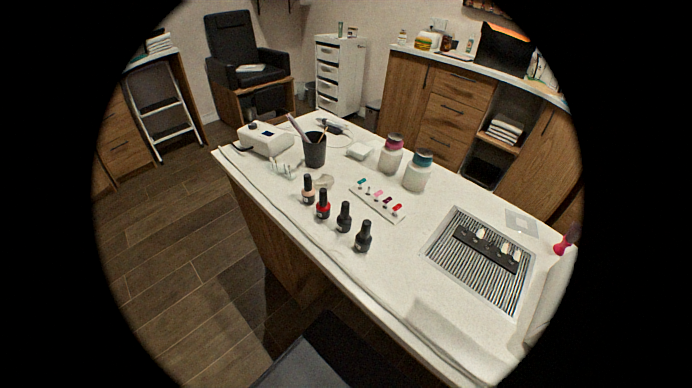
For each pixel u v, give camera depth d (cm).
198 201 151.8
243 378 80.7
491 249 43.1
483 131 143.8
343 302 107.2
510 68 111.9
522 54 102.9
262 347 90.5
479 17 133.3
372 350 54.8
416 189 55.2
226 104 212.4
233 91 186.4
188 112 184.9
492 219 50.1
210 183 166.0
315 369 50.6
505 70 114.4
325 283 106.1
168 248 122.8
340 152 67.9
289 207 50.4
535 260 41.8
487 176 170.8
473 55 139.9
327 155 66.4
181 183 164.7
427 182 59.0
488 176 170.9
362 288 37.1
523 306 34.8
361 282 38.3
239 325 96.4
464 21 142.4
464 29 145.7
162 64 175.4
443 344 31.1
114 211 139.7
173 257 118.8
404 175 56.0
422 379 83.0
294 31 255.0
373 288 37.6
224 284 110.2
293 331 96.4
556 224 127.5
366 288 36.9
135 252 118.3
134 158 158.7
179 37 173.0
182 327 92.6
